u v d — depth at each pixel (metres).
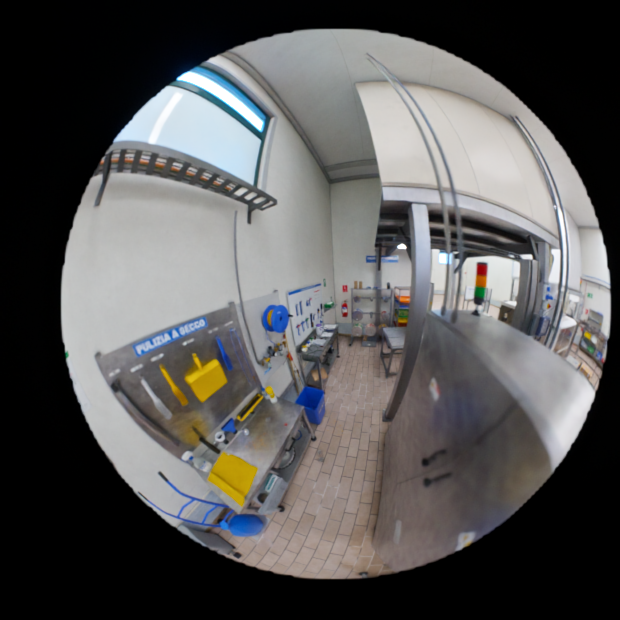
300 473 0.696
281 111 0.598
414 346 1.041
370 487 0.524
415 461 0.312
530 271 0.447
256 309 1.085
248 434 0.604
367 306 3.692
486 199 0.472
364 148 1.655
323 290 2.958
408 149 0.565
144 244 0.197
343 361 2.854
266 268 1.241
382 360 2.619
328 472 0.732
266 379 1.142
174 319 0.422
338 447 1.047
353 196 2.967
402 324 3.315
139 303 0.213
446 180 0.570
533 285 0.443
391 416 1.344
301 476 0.662
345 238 3.366
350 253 3.442
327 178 2.734
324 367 2.367
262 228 1.101
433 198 0.666
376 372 2.401
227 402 0.658
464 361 0.281
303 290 1.994
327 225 3.057
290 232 1.591
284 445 0.618
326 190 2.819
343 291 3.767
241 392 0.814
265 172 0.900
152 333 0.268
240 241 0.880
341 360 2.895
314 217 2.280
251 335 1.016
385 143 0.597
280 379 1.430
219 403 0.590
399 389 1.197
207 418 0.454
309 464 0.818
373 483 0.564
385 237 2.287
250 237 0.978
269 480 0.447
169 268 0.376
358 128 1.126
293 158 1.275
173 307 0.418
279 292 1.480
